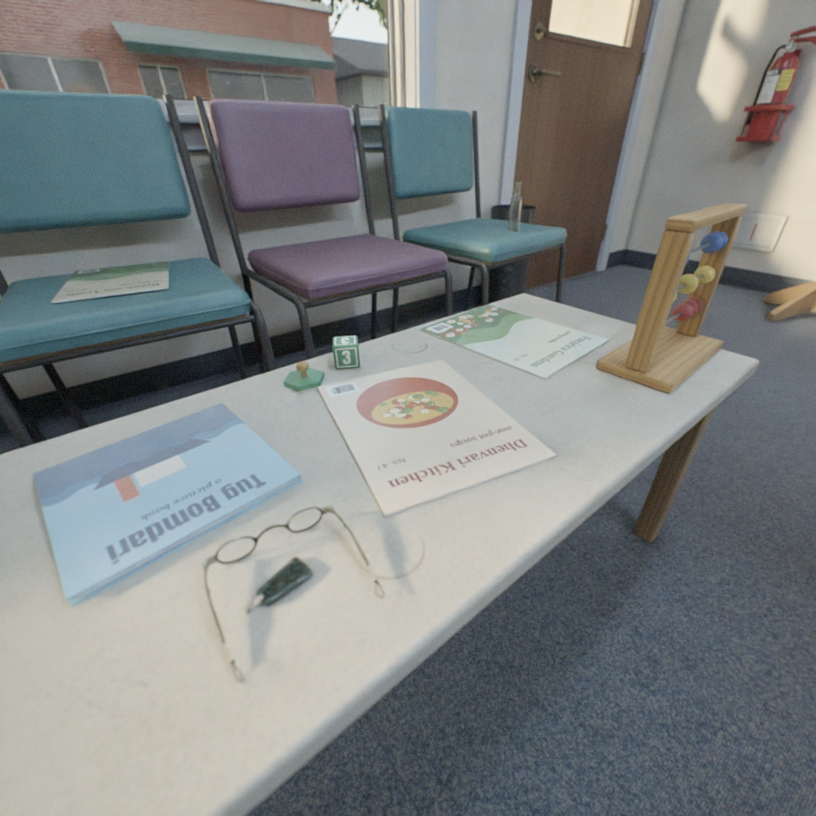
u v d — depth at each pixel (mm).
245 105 1119
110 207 1021
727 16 2078
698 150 2349
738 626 720
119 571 330
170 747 241
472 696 633
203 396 583
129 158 1010
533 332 758
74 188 975
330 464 454
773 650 685
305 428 513
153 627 301
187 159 1072
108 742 243
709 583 790
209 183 1263
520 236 1345
